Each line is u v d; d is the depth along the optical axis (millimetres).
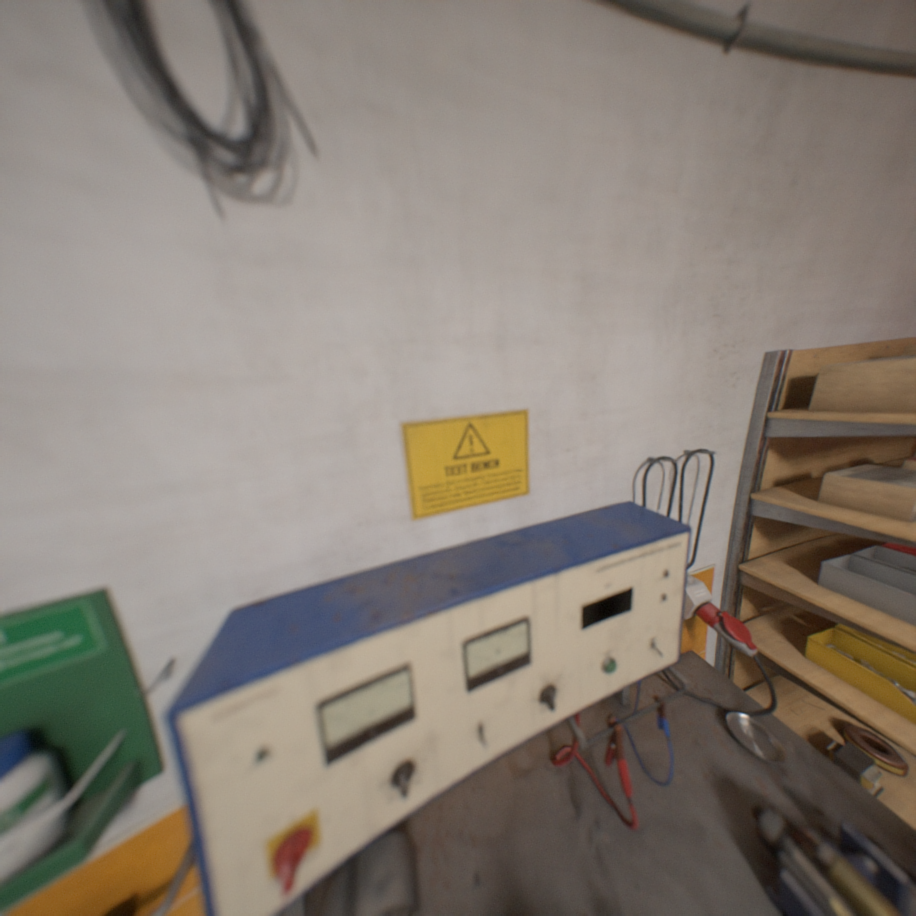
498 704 625
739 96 752
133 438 487
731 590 1195
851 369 908
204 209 463
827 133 869
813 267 979
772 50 755
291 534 596
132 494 501
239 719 439
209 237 470
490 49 554
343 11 481
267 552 588
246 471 546
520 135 596
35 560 486
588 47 611
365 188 523
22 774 496
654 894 718
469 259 608
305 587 604
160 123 438
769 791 861
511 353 685
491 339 660
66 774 552
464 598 542
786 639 1193
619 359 801
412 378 616
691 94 708
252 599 598
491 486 737
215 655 473
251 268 491
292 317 522
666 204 747
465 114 557
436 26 522
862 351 1137
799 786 874
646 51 653
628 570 689
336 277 533
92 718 545
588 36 608
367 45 495
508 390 702
